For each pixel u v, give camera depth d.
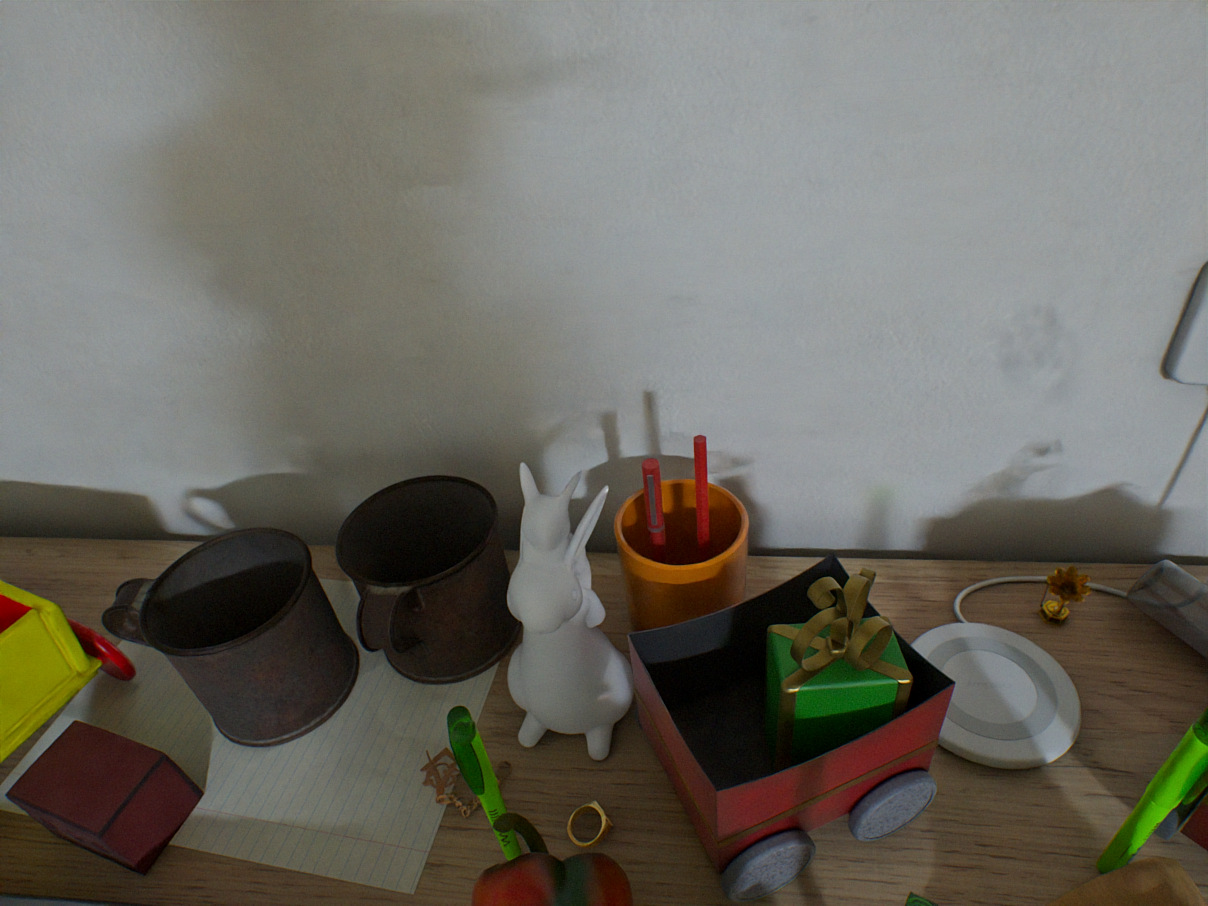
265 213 0.463
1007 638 0.471
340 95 0.411
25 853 0.446
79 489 0.658
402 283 0.481
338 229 0.463
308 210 0.458
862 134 0.385
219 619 0.521
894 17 0.351
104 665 0.527
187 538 0.679
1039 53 0.351
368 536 0.518
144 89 0.425
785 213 0.417
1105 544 0.530
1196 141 0.365
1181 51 0.343
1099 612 0.490
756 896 0.377
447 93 0.403
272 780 0.465
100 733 0.444
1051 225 0.400
